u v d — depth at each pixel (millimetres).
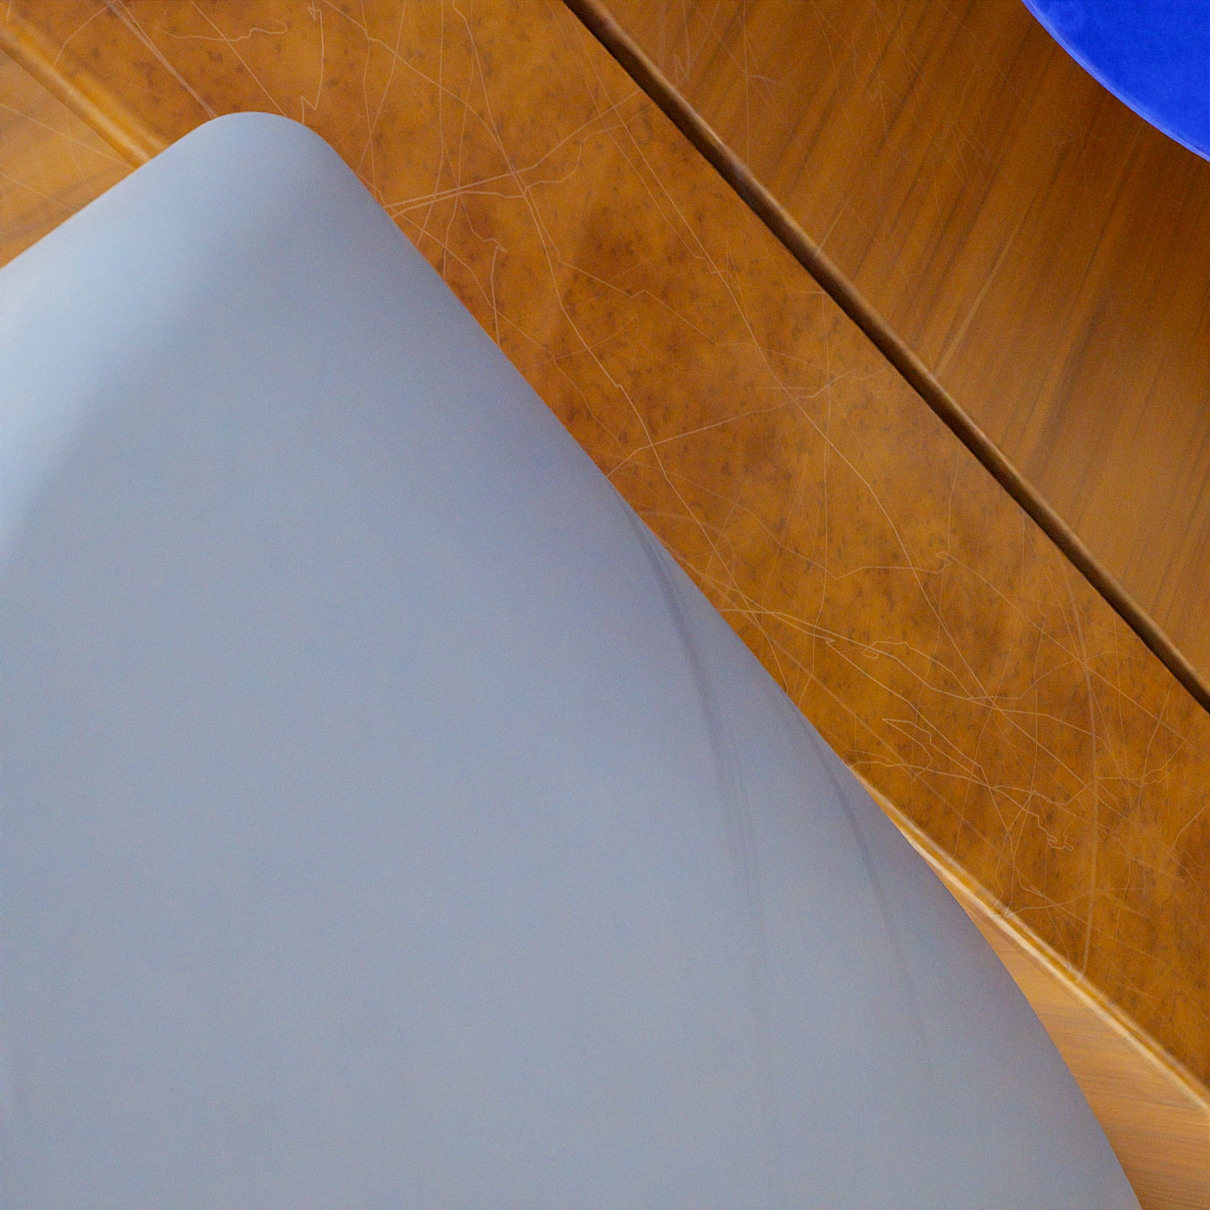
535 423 84
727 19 216
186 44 172
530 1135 51
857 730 223
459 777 57
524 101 196
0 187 185
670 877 66
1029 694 244
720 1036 64
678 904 66
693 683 80
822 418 222
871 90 231
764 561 215
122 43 168
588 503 83
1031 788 243
